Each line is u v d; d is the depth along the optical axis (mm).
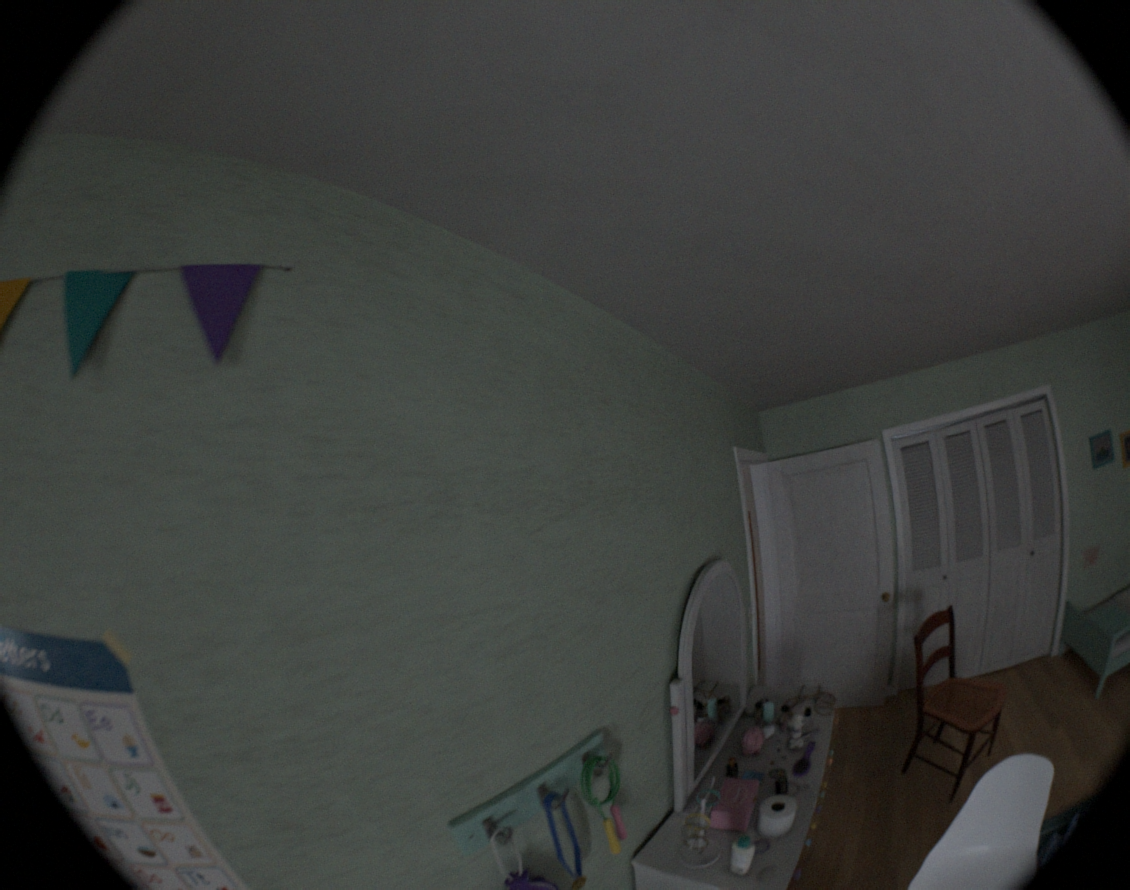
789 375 1763
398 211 522
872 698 1589
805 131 387
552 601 629
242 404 306
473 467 565
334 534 373
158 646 155
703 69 308
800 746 859
